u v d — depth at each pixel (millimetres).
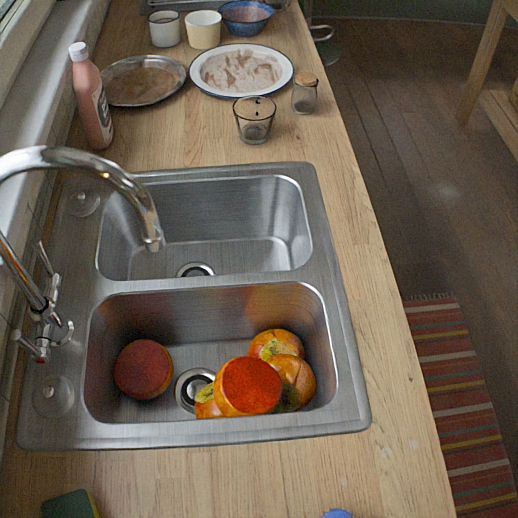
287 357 761
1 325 635
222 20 1206
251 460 594
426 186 2171
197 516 550
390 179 2194
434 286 1835
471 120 2499
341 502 559
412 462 587
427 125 2455
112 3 1409
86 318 717
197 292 759
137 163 930
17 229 604
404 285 1838
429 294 1813
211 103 1049
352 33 3073
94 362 712
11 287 679
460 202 2112
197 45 1194
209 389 776
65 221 836
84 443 599
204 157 938
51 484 567
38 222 802
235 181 906
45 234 821
